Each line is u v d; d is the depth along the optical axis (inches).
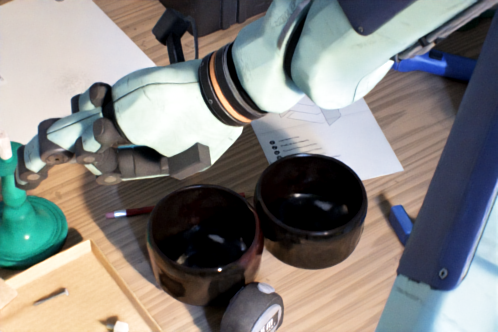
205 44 55.38
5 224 45.28
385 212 47.69
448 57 53.00
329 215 46.47
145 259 45.68
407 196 48.36
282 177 45.96
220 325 41.61
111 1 57.75
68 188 48.40
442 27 25.90
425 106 52.44
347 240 43.24
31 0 56.62
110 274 44.81
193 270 41.06
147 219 47.21
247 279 42.60
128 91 31.01
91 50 53.87
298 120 51.49
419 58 53.05
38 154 32.93
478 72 16.49
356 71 28.30
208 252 45.06
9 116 50.53
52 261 44.67
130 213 47.17
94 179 48.80
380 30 26.02
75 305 43.78
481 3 24.31
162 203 43.37
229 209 44.65
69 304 43.80
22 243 45.35
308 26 27.98
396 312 16.06
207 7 54.31
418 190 48.62
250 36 29.84
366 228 47.04
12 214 44.95
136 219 47.21
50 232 46.11
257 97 30.02
